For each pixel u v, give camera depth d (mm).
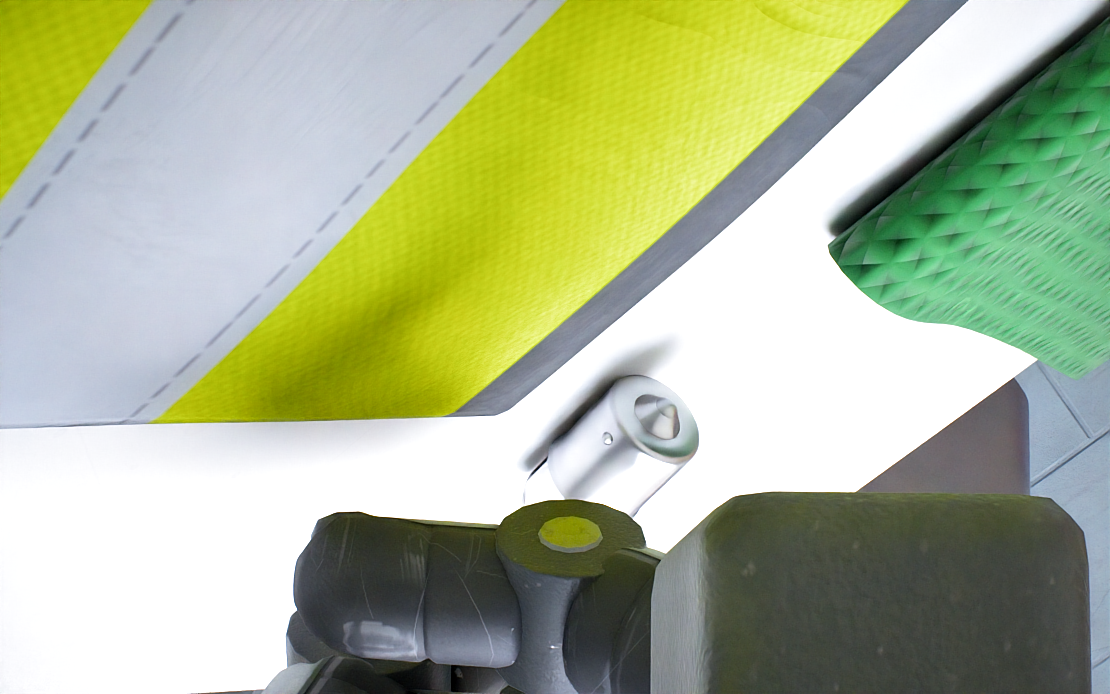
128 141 158
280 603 287
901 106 249
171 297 185
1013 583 84
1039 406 2343
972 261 274
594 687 200
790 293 290
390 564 204
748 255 266
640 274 242
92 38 144
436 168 191
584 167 208
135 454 216
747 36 201
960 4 222
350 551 205
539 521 209
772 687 83
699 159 221
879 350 343
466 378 242
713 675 84
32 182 155
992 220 266
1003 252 280
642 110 204
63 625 248
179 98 157
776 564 84
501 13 172
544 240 217
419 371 231
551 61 185
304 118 170
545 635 203
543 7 175
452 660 207
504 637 203
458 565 204
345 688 215
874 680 83
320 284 199
